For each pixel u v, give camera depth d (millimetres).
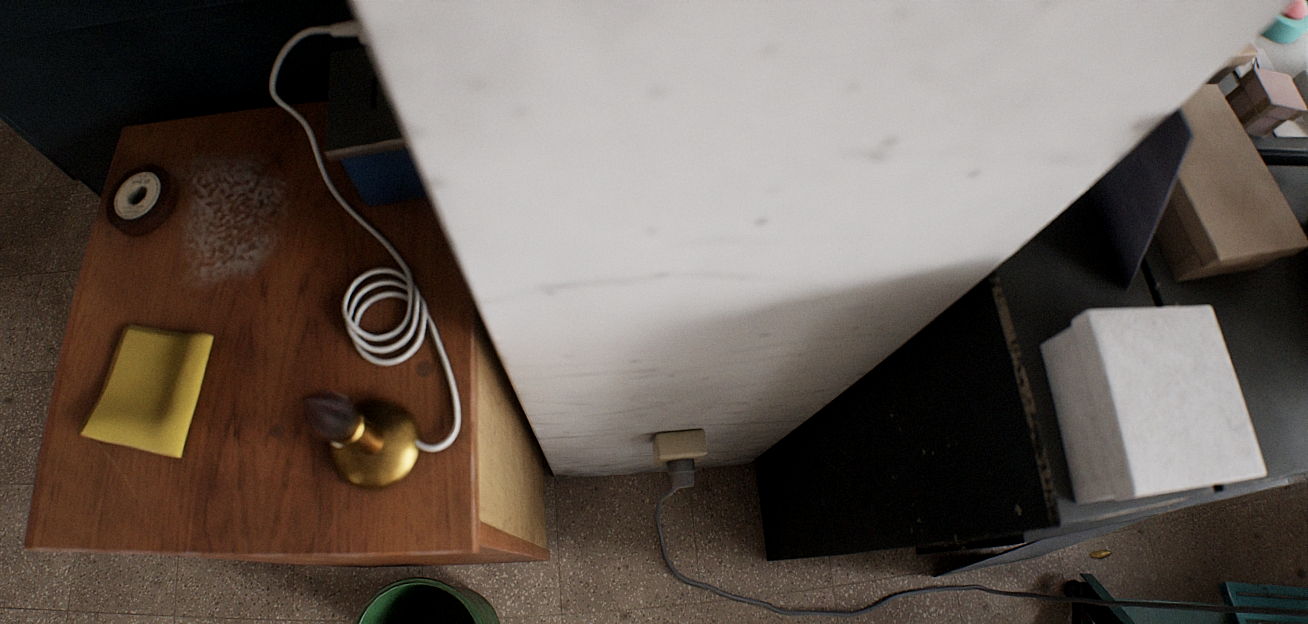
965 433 499
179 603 1051
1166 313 376
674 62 230
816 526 871
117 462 447
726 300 445
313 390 478
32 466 1126
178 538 429
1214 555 1144
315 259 521
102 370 474
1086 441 377
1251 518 1176
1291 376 427
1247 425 347
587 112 253
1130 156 356
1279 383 425
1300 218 492
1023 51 229
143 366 473
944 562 1140
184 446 455
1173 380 358
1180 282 456
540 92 240
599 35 215
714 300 443
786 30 218
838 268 410
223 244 523
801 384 677
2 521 1078
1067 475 393
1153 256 464
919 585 1123
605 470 1119
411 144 262
